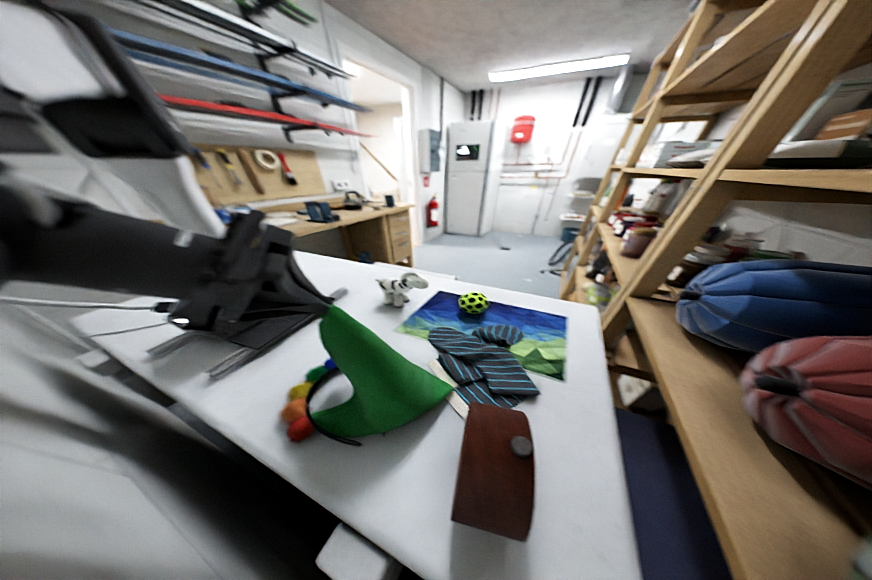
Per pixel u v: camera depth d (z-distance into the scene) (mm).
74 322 499
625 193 1374
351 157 1882
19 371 378
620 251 886
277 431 291
